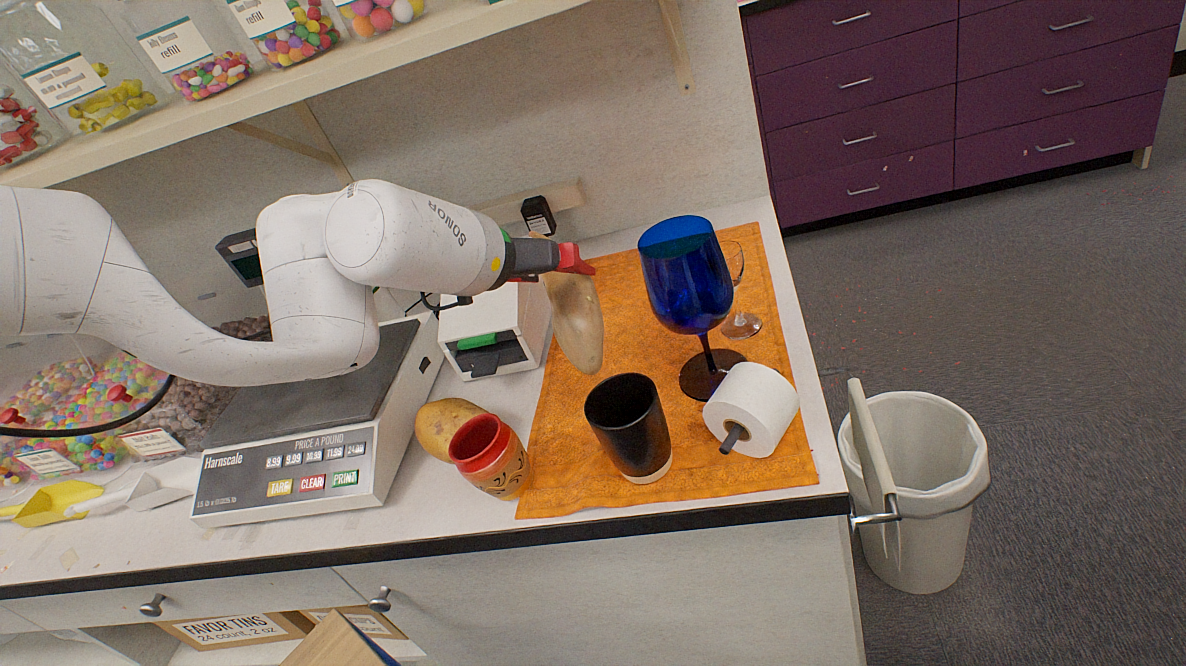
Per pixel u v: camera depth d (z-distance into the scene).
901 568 1.247
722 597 0.779
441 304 0.873
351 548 0.722
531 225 1.036
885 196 2.199
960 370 1.689
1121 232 1.890
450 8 0.711
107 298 0.353
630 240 1.061
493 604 0.844
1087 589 1.205
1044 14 1.799
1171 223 1.855
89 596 0.941
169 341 0.374
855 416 0.759
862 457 0.763
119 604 0.950
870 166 2.134
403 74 0.955
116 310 0.358
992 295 1.860
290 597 0.884
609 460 0.686
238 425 0.832
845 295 2.063
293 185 1.097
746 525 0.675
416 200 0.436
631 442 0.596
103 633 1.116
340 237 0.425
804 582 0.739
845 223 2.363
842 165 2.140
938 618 1.248
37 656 1.339
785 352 0.737
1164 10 1.767
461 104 0.977
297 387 0.859
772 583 0.747
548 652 0.927
